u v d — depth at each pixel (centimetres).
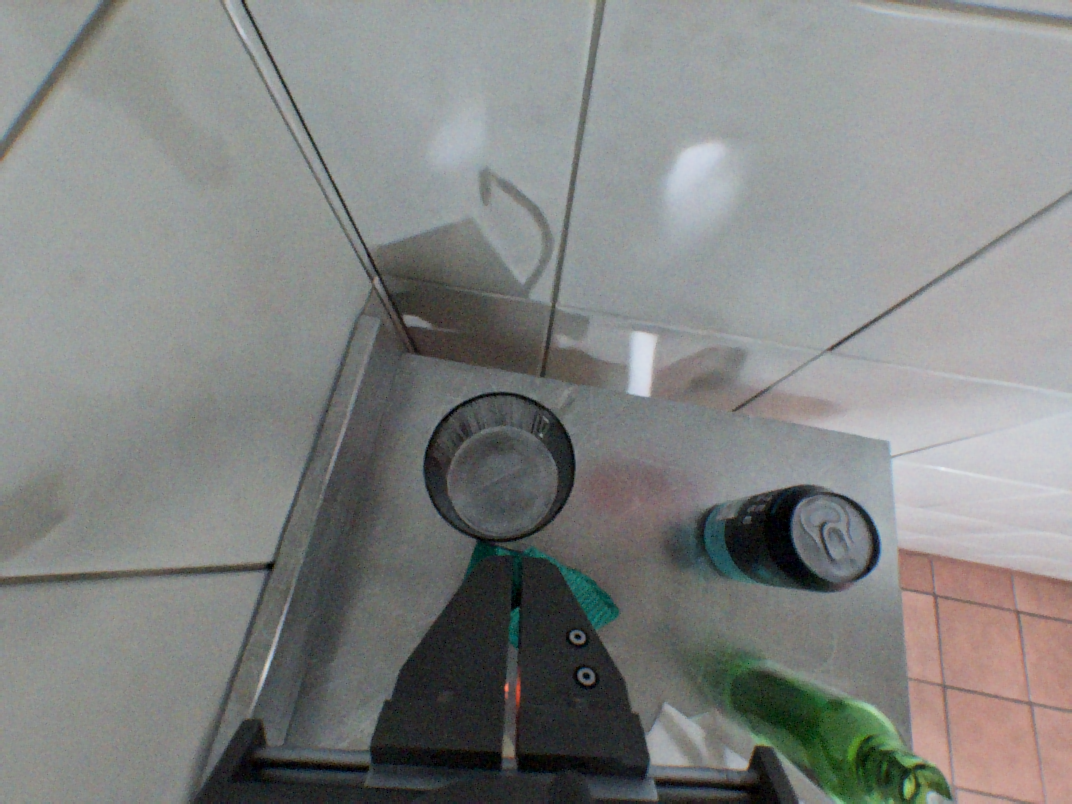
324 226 25.2
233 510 21.8
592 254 27.0
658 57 16.2
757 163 19.4
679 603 31.4
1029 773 103.1
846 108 16.6
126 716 17.7
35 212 11.7
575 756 11.4
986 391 33.5
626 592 31.5
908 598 114.0
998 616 113.3
